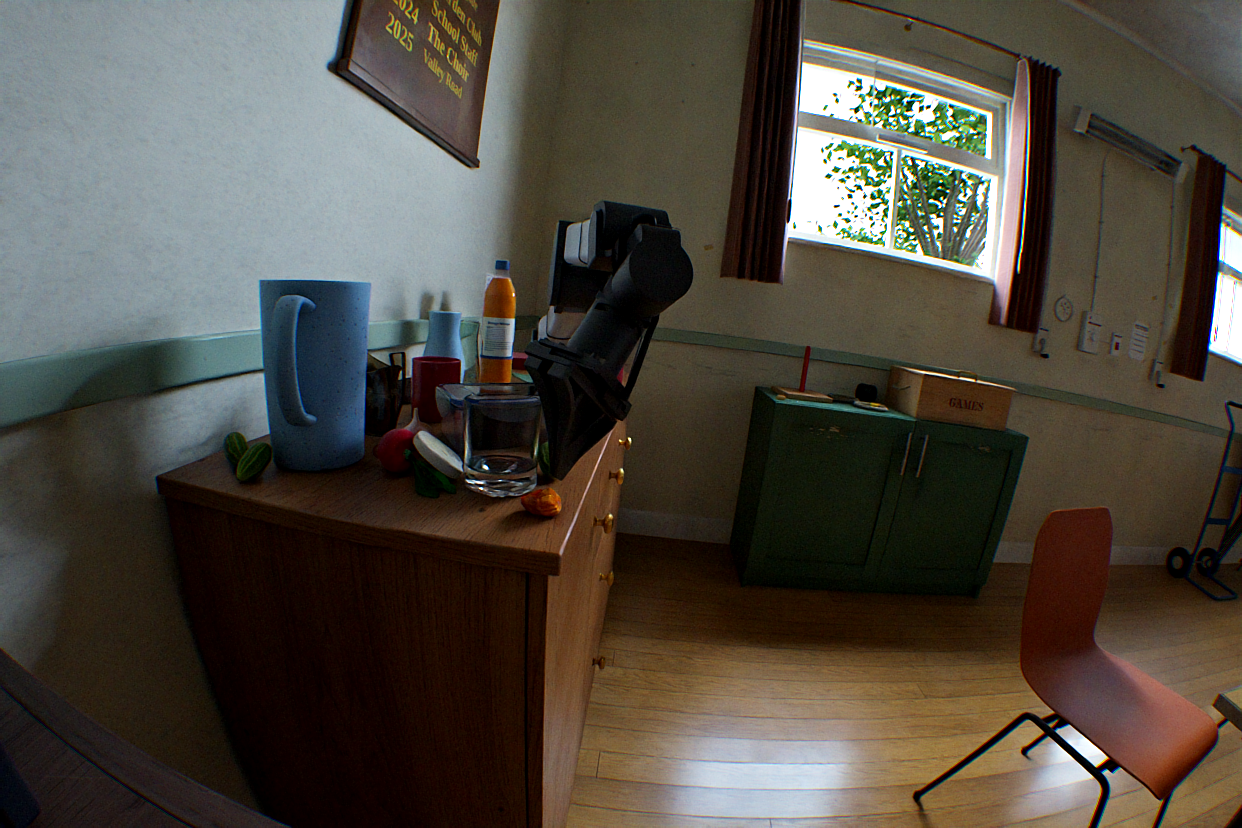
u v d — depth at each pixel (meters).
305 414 0.461
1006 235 1.893
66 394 0.300
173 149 0.380
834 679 1.441
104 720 0.330
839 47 1.817
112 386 0.354
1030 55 1.727
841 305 2.112
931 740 1.161
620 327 0.451
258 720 0.501
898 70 1.859
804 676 1.455
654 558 2.174
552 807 0.591
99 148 0.288
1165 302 1.940
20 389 0.249
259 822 0.122
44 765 0.096
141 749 0.374
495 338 1.103
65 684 0.289
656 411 2.270
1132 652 1.462
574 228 0.642
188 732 0.456
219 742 0.511
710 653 1.551
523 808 0.497
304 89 0.562
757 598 1.912
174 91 0.353
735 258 1.961
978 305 2.064
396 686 0.461
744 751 1.146
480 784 0.491
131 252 0.362
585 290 0.703
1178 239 1.855
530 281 2.030
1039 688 0.772
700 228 2.071
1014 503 2.279
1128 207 1.858
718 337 2.160
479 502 0.485
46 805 0.083
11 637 0.236
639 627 1.662
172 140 0.375
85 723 0.125
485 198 1.380
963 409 1.800
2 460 0.241
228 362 0.524
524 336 2.056
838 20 1.793
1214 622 1.579
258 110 0.489
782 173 1.885
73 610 0.314
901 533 1.885
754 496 1.970
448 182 1.117
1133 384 2.079
